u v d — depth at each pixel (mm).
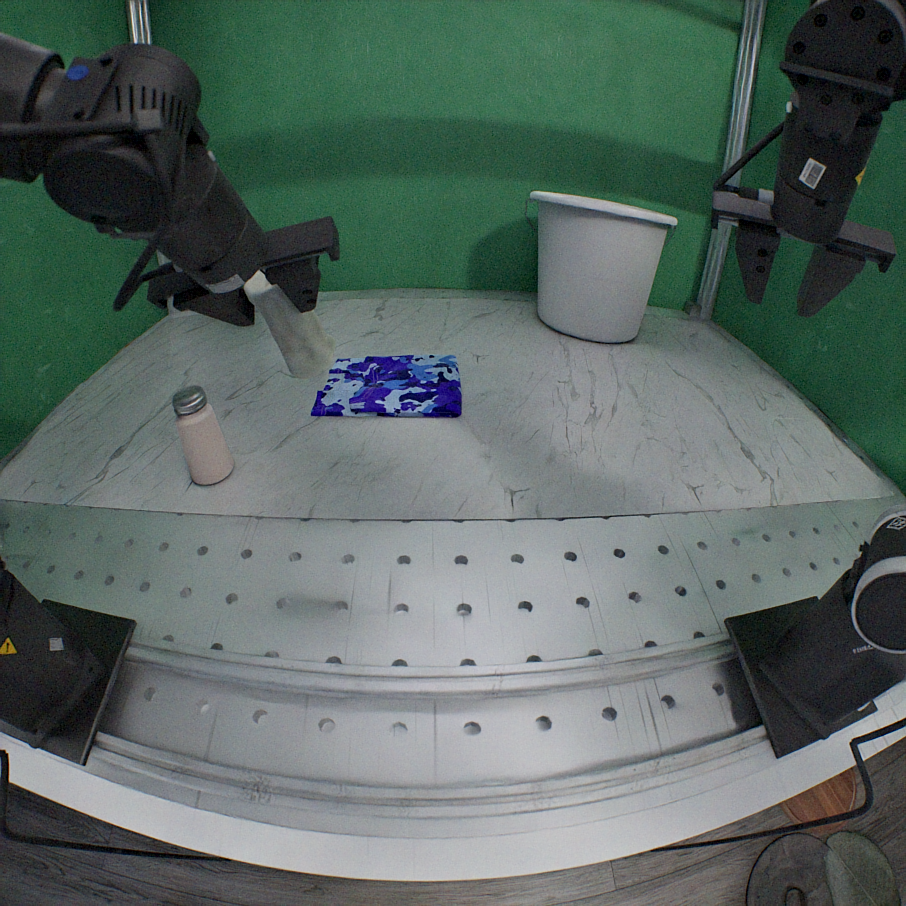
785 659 237
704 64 624
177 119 118
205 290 254
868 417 532
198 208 162
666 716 252
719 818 184
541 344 762
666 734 240
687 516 421
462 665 305
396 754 237
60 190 104
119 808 169
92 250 625
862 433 549
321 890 571
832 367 616
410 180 865
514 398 598
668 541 393
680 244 953
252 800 185
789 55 107
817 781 185
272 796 188
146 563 343
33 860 444
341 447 497
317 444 500
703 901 510
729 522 412
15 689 162
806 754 204
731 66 612
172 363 701
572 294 737
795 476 478
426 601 340
